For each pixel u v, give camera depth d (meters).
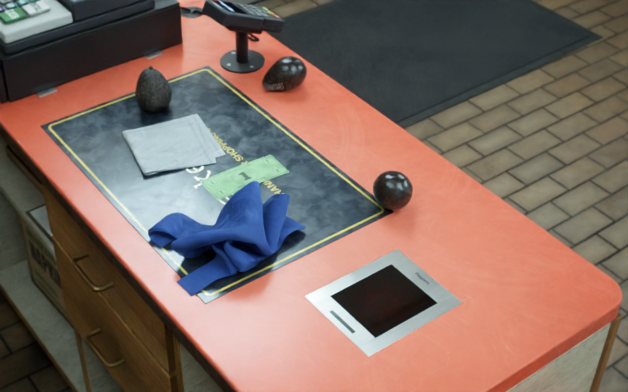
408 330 1.567
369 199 1.818
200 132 1.966
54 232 2.008
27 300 2.719
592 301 1.625
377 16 4.247
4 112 2.017
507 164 3.455
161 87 1.978
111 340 1.964
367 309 1.736
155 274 1.654
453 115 3.684
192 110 2.031
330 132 1.983
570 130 3.628
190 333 1.552
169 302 1.604
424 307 1.704
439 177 1.877
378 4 4.333
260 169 1.878
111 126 1.982
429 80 3.855
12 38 1.979
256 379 1.483
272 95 2.084
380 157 1.922
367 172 1.884
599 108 3.748
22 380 2.650
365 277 1.660
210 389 1.823
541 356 1.534
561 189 3.352
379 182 1.761
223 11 2.039
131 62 2.177
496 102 3.760
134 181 1.845
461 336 1.559
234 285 1.636
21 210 2.335
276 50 2.228
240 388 1.468
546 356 1.544
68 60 2.077
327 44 4.052
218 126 1.989
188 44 2.241
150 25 2.161
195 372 1.768
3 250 2.774
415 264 1.686
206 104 2.049
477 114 3.694
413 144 1.958
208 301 1.606
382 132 1.987
